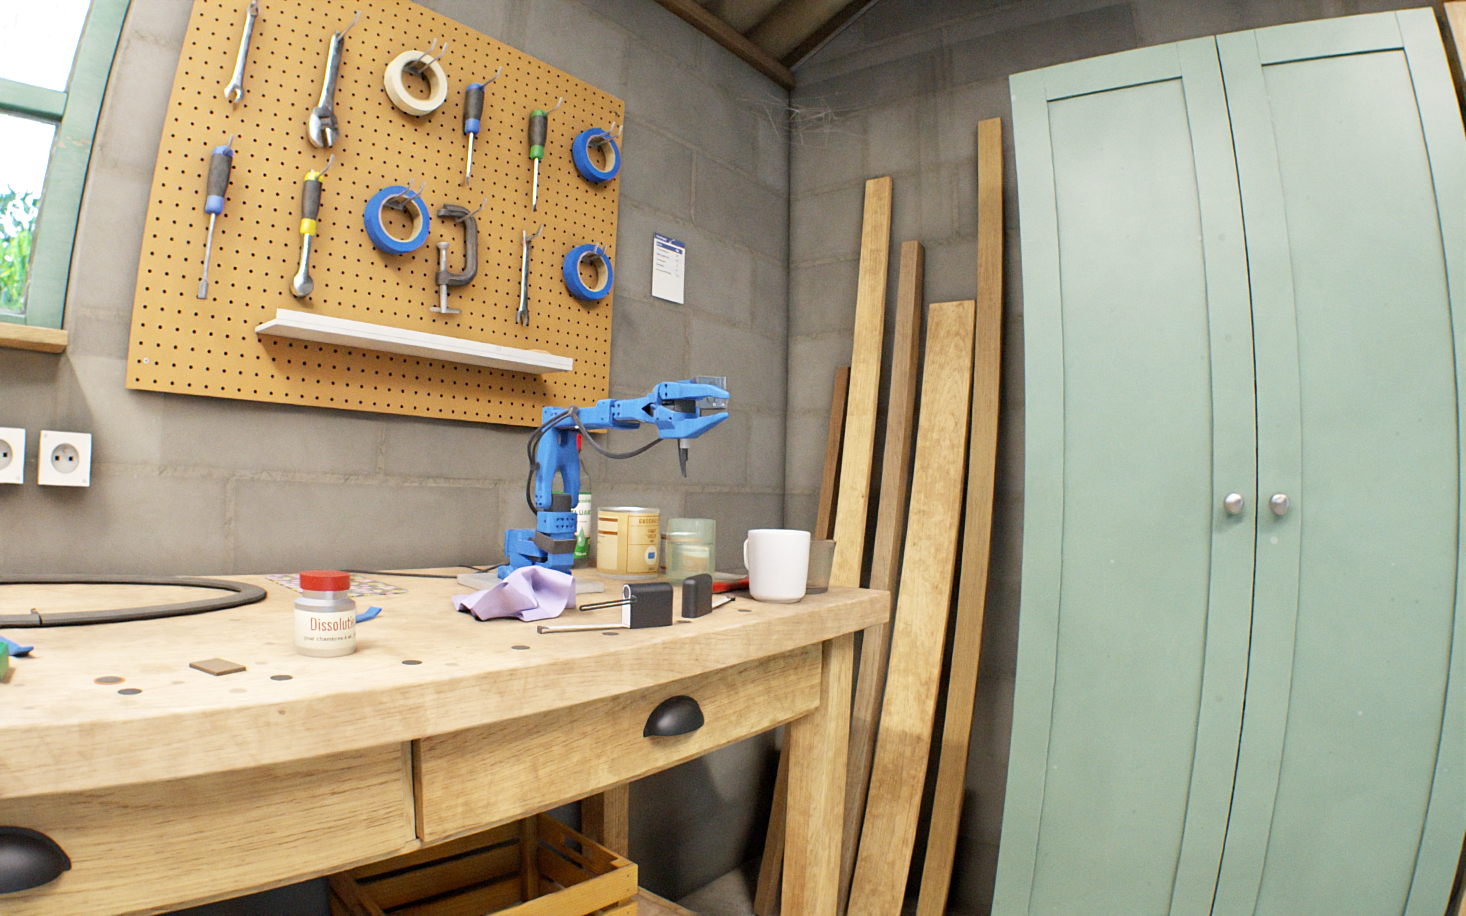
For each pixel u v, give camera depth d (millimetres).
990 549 1599
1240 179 1080
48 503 817
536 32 1471
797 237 2160
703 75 1893
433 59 1197
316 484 1135
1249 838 993
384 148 1196
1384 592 915
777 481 2115
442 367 1294
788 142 2195
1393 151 918
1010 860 1249
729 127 1975
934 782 1785
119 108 872
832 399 2057
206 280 947
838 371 2007
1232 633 1057
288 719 491
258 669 553
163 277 924
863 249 1960
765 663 1039
